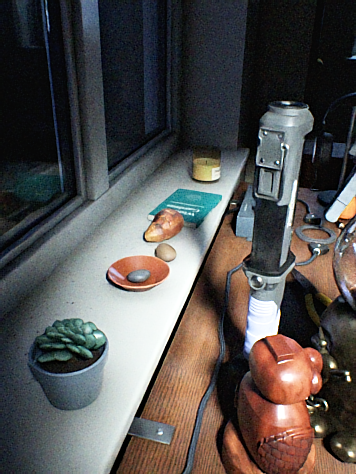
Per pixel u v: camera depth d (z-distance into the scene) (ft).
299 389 1.236
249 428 1.363
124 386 1.554
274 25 4.805
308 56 4.847
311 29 4.728
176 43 3.963
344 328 1.417
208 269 2.679
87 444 1.339
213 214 2.945
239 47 3.998
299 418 1.292
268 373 1.256
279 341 1.305
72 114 2.406
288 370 1.242
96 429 1.389
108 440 1.353
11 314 1.920
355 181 2.803
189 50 4.123
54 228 2.317
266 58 4.968
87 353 1.366
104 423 1.410
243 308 2.321
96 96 2.501
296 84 5.002
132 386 1.555
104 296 2.056
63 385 1.353
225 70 4.116
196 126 4.417
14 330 1.822
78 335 1.392
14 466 1.269
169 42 3.924
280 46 4.878
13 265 1.965
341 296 1.524
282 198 1.358
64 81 2.322
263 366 1.277
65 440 1.351
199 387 1.816
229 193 3.330
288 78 4.997
